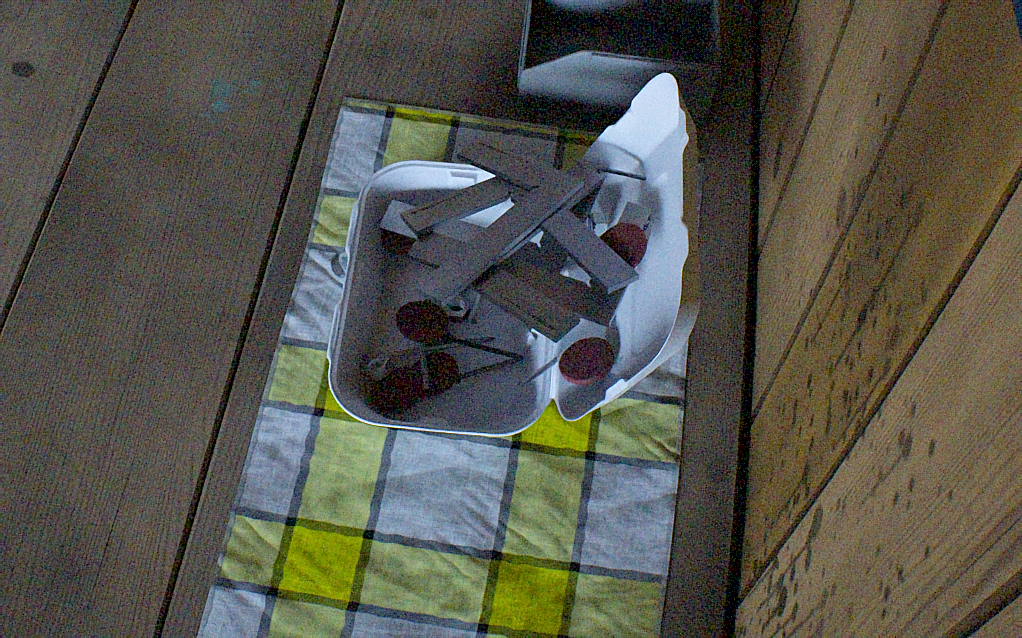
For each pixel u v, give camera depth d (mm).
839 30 808
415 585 837
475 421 907
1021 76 457
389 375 919
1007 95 471
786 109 968
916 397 528
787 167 929
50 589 836
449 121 1087
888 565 516
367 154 1067
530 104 1094
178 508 876
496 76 1118
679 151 829
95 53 1144
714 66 1022
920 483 497
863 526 568
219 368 946
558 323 837
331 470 892
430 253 905
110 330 967
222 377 941
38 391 934
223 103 1105
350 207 1034
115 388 936
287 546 856
